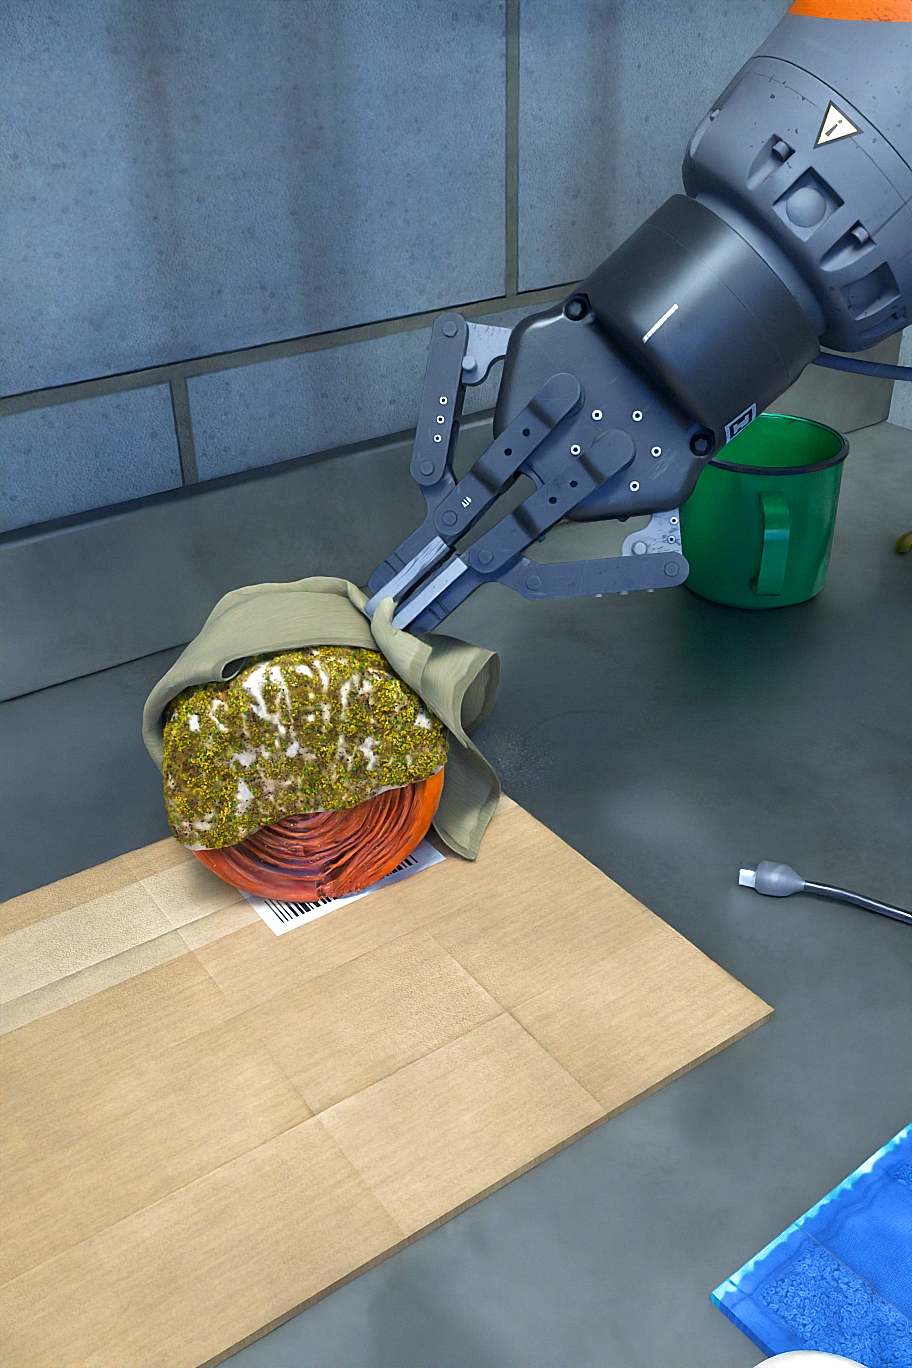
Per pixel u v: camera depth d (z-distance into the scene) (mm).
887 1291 345
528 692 619
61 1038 427
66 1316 342
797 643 656
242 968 454
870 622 674
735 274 402
